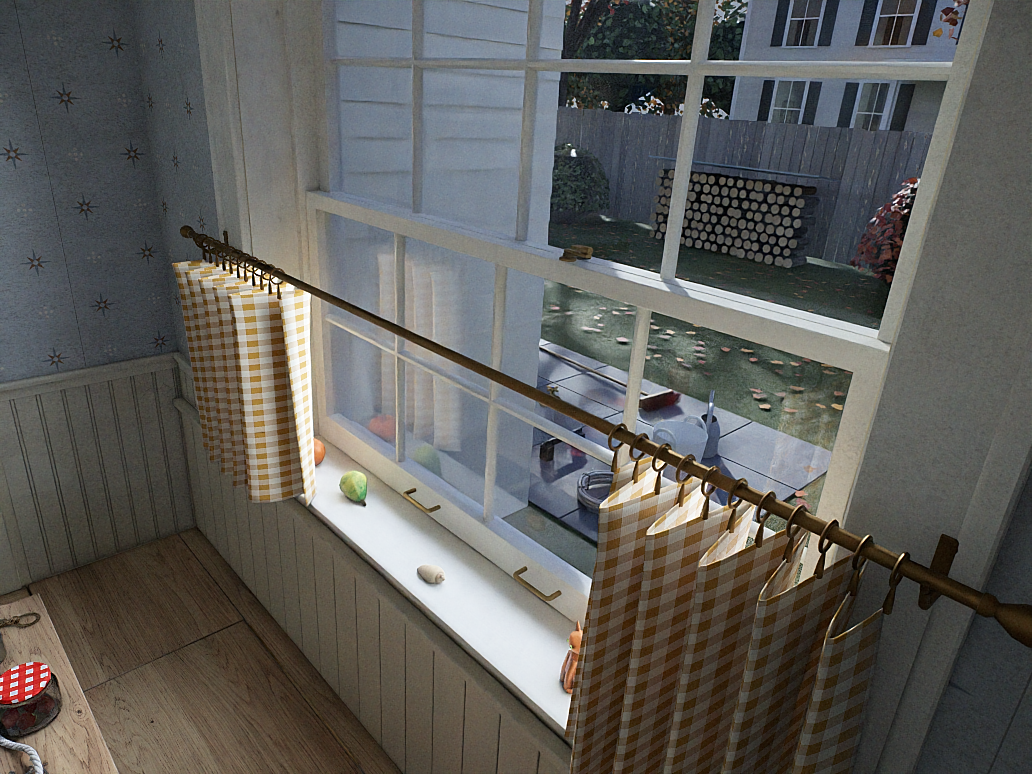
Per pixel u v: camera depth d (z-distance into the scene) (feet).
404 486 4.929
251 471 4.655
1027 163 1.592
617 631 2.524
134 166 6.042
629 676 2.336
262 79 4.655
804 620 2.041
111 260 6.151
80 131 5.700
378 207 4.529
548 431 3.723
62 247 5.870
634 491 2.448
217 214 5.101
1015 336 1.681
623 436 2.392
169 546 7.159
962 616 1.899
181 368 6.759
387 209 4.476
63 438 6.333
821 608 2.085
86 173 5.820
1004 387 1.721
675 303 2.914
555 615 3.936
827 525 1.910
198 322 4.809
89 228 5.959
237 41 4.478
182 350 6.683
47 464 6.313
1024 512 1.804
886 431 1.952
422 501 4.792
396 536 4.542
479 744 4.040
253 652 5.901
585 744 2.662
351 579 4.847
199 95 5.050
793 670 2.123
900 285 2.377
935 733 2.106
